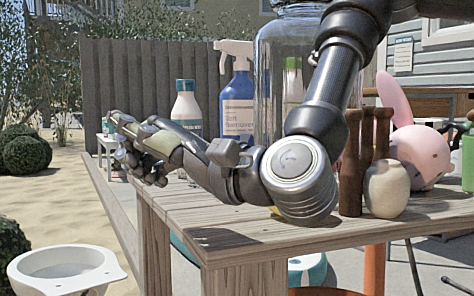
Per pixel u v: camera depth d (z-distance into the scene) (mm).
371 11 503
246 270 513
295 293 1005
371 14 506
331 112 435
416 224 581
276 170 408
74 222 3512
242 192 437
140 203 937
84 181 5166
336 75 470
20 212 3827
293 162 406
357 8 506
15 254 2068
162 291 976
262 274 522
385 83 767
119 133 490
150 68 7293
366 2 500
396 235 571
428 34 5068
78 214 3745
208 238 519
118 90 7150
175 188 795
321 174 395
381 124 654
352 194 594
